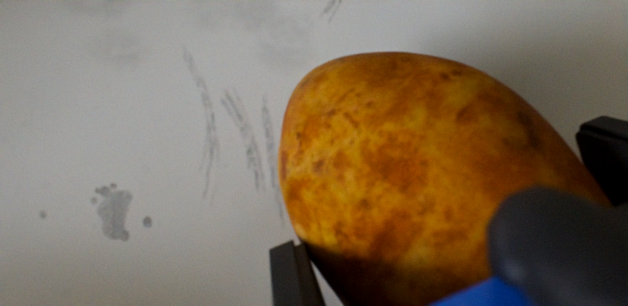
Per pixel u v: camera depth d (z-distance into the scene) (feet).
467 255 0.343
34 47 0.494
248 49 0.524
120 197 0.475
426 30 0.557
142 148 0.488
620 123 0.416
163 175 0.485
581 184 0.371
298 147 0.397
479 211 0.345
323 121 0.387
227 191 0.490
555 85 0.564
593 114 0.563
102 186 0.475
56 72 0.492
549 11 0.584
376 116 0.374
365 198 0.365
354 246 0.370
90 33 0.505
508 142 0.364
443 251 0.347
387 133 0.368
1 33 0.492
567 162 0.376
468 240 0.343
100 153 0.481
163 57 0.510
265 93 0.516
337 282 0.388
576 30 0.583
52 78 0.490
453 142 0.361
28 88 0.485
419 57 0.420
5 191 0.462
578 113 0.560
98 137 0.484
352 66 0.409
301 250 0.391
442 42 0.556
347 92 0.390
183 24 0.520
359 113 0.378
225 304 0.468
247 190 0.493
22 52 0.491
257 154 0.502
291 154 0.402
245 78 0.517
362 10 0.551
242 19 0.530
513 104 0.388
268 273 0.479
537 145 0.371
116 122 0.489
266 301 0.473
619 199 0.415
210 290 0.469
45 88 0.487
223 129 0.502
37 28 0.498
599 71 0.576
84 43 0.502
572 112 0.560
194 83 0.508
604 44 0.584
